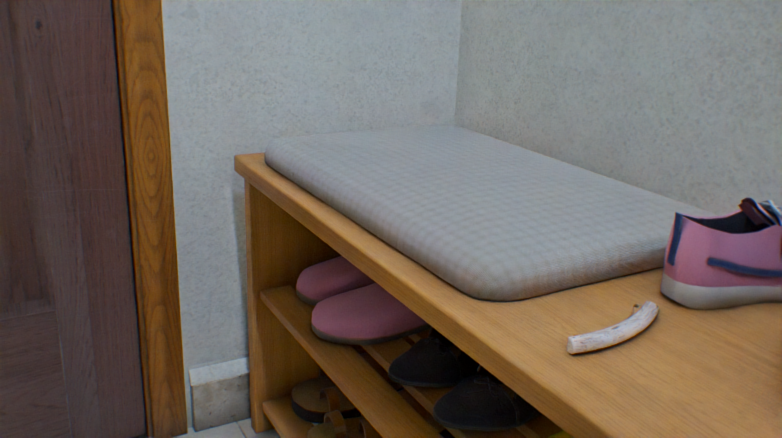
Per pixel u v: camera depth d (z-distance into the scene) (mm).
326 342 965
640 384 509
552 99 1043
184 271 1110
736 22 781
